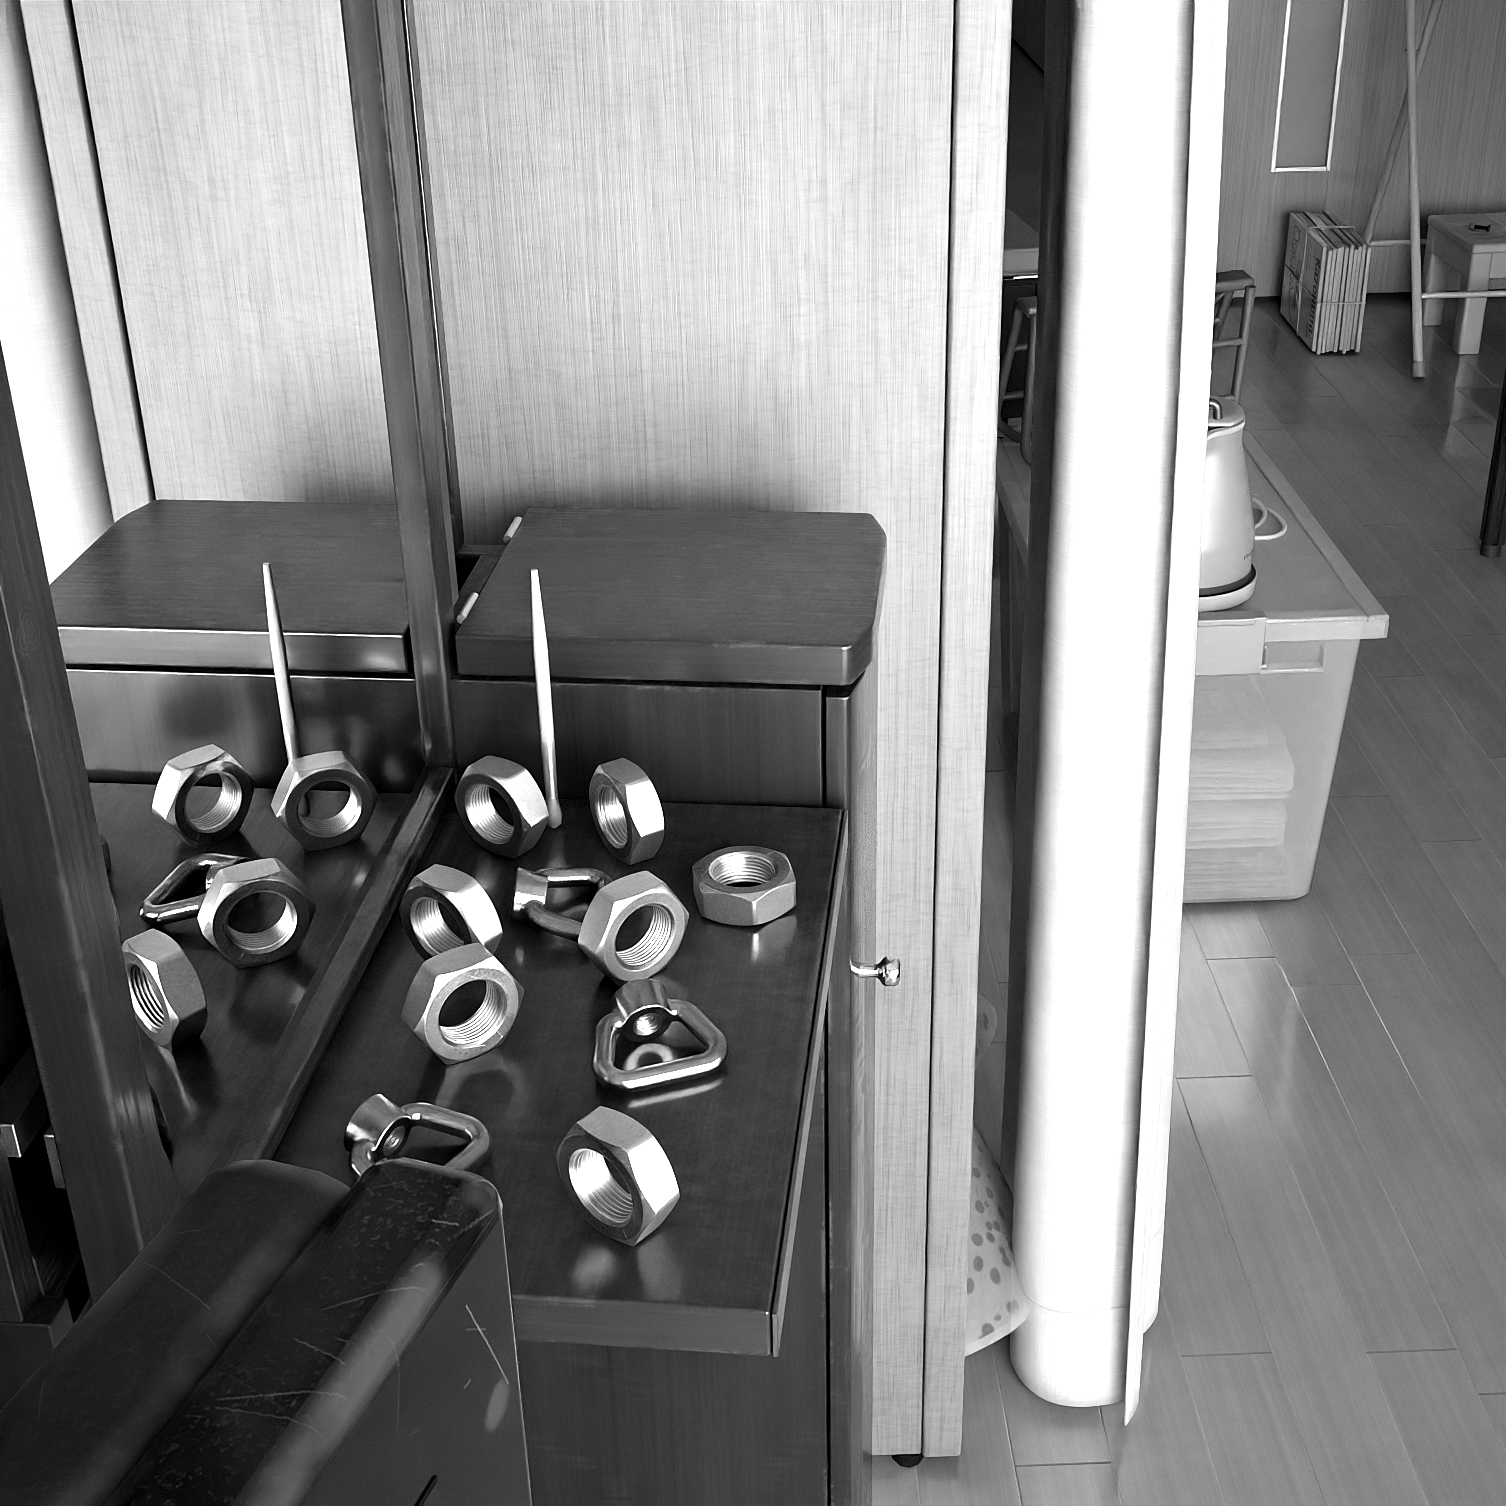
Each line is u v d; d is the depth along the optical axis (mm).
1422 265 4377
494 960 810
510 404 1160
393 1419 235
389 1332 235
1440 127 4242
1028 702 1541
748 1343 698
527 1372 1207
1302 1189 1837
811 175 1105
